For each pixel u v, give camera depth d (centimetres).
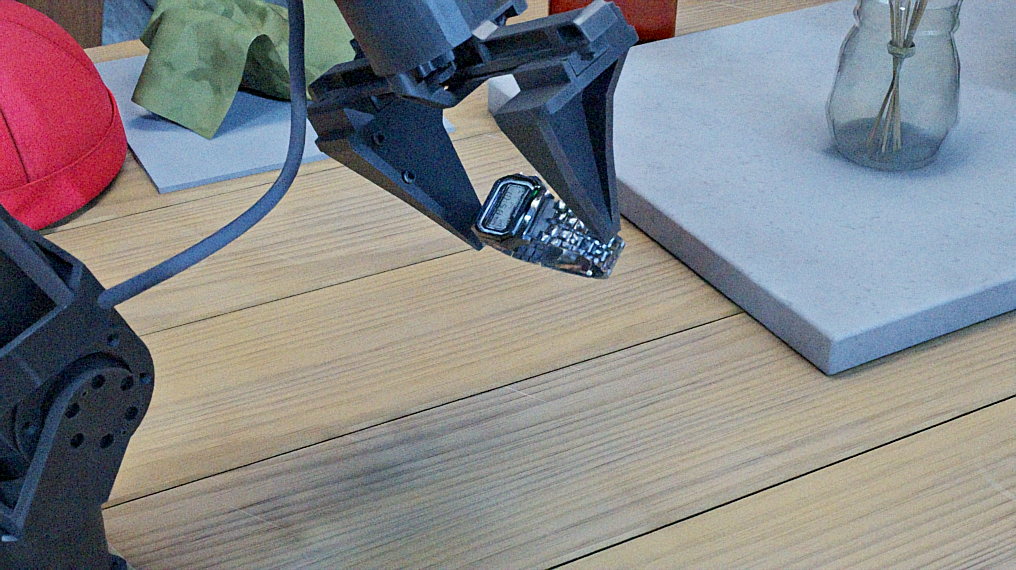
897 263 84.8
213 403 77.0
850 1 117.8
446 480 72.2
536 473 72.7
